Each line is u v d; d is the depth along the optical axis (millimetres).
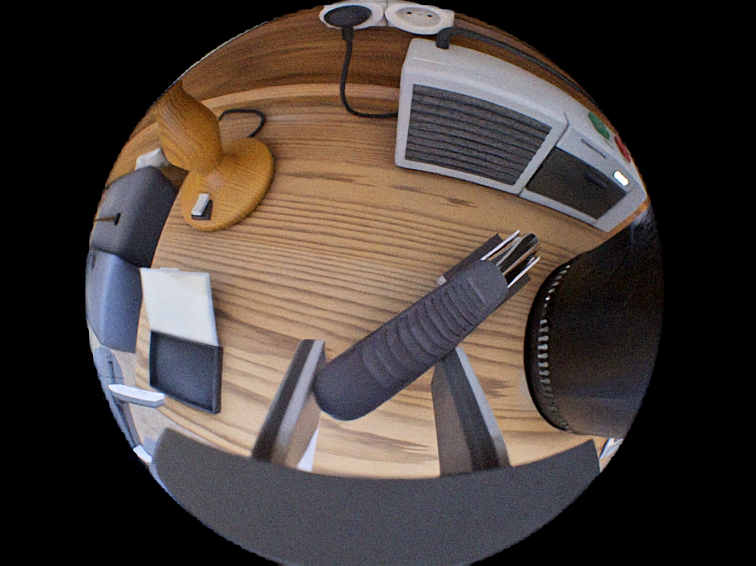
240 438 237
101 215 302
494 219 285
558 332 197
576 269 204
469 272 114
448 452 71
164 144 168
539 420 237
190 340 245
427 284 270
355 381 77
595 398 138
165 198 387
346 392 75
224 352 257
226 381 250
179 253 282
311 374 80
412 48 171
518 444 232
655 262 79
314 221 286
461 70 161
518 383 247
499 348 256
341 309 266
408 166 289
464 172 274
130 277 300
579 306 174
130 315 307
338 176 298
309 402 77
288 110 328
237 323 263
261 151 287
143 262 366
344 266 275
